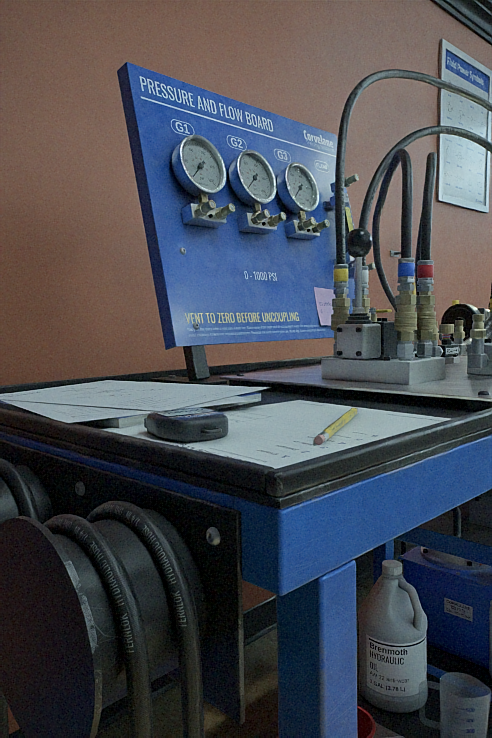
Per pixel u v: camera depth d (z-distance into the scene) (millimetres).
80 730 310
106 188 1454
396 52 2328
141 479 417
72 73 1379
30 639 344
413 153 2460
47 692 333
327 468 354
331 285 1188
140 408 594
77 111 1391
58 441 498
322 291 1162
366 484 384
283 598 378
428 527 833
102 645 318
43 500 504
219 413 503
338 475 362
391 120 2331
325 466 352
